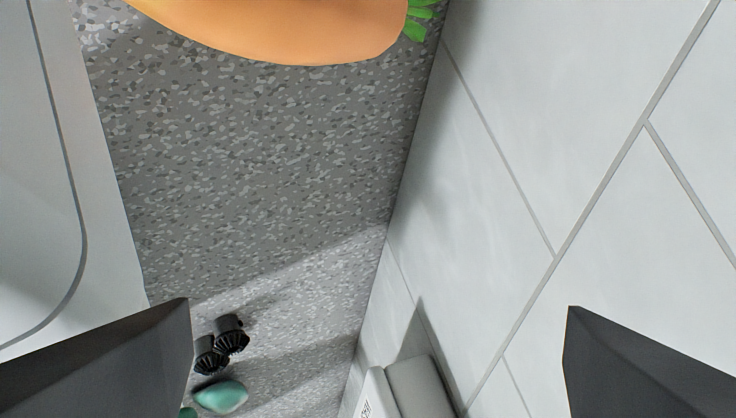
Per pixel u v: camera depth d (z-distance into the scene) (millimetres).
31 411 84
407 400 423
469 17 314
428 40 344
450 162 361
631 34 227
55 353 99
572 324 122
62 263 120
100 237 132
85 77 159
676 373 93
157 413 115
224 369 547
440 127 362
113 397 102
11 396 84
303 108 353
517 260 321
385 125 383
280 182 392
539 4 267
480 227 347
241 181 381
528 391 338
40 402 86
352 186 416
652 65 222
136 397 108
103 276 129
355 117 370
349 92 354
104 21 280
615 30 233
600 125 250
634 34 226
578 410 117
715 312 220
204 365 489
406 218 429
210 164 363
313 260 465
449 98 347
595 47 244
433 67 355
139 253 402
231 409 555
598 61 244
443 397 426
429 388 427
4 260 111
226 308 478
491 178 327
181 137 342
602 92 245
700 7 200
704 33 201
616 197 251
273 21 244
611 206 254
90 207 133
